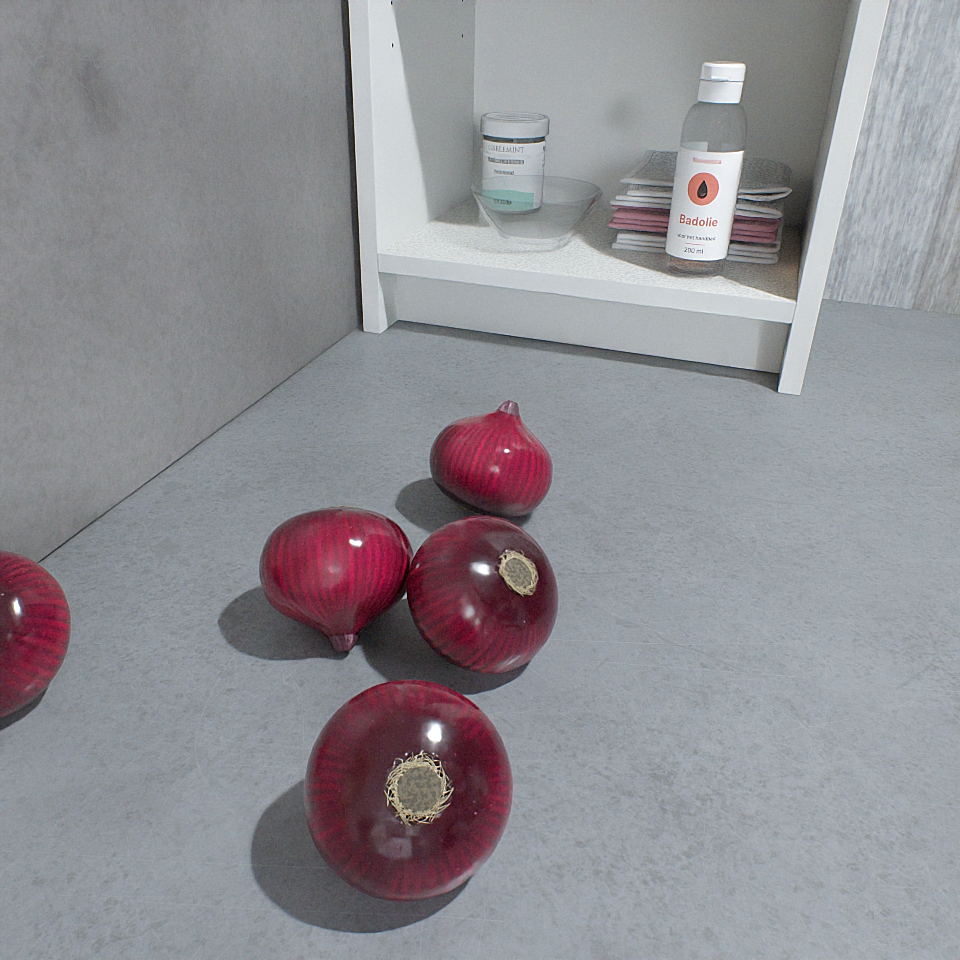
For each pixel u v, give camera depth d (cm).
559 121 93.1
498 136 87.9
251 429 64.9
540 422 66.8
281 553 41.0
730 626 46.0
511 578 39.8
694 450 63.3
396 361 76.9
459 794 30.0
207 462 60.4
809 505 56.9
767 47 83.6
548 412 68.4
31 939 30.5
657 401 70.6
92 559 50.2
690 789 36.7
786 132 86.4
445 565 39.7
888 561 51.5
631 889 32.6
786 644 44.9
